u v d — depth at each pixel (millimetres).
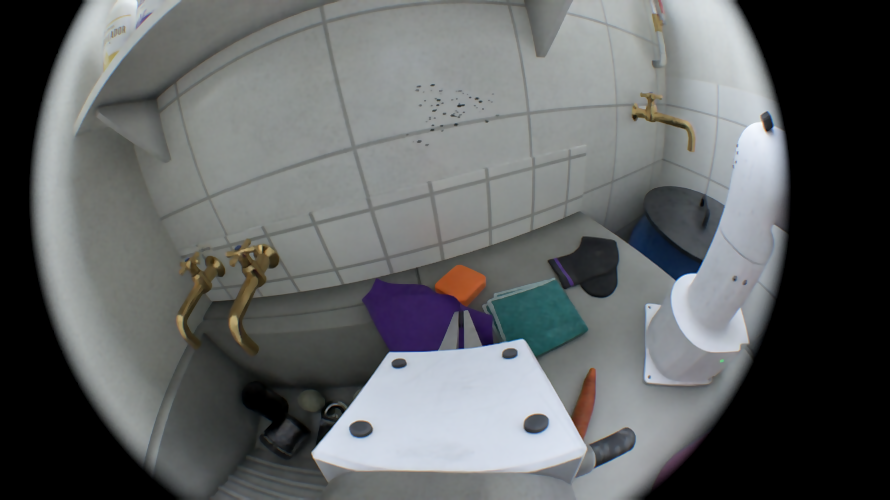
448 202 379
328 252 381
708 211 189
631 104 369
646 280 219
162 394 128
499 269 366
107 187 156
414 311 240
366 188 356
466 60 302
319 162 328
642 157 439
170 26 101
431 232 396
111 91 92
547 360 196
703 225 201
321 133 313
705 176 285
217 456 119
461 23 277
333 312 348
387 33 272
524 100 337
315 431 299
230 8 144
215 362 286
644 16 267
